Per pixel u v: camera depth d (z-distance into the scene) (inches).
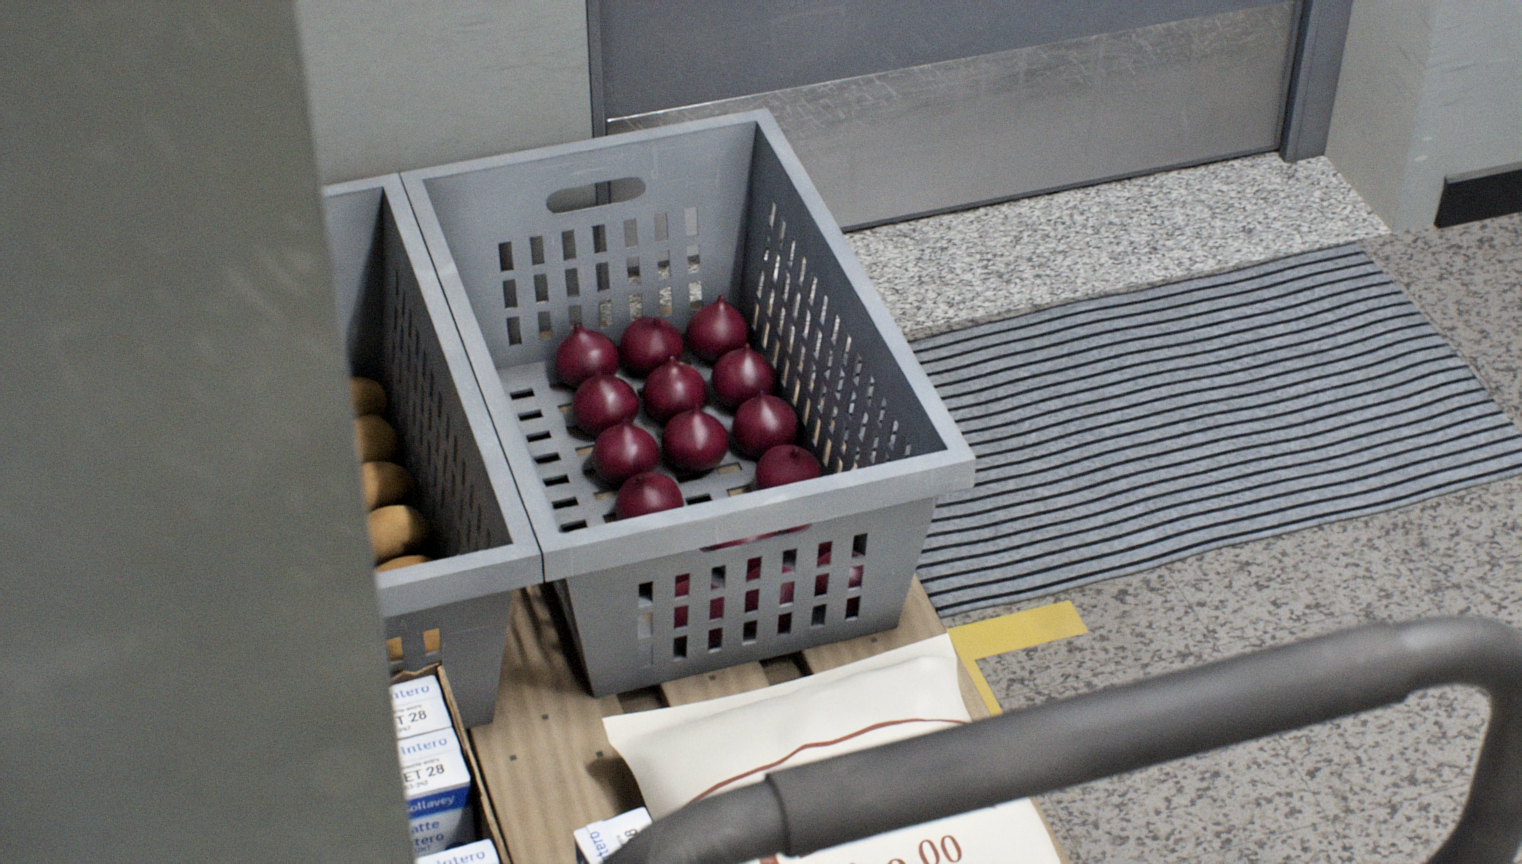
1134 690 34.61
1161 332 117.39
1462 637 35.74
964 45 118.12
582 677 92.48
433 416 94.68
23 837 25.73
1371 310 118.81
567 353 103.80
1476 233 124.19
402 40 98.71
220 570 24.28
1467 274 121.57
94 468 22.99
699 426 99.79
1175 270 121.55
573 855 86.01
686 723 87.09
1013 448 111.00
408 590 82.48
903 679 87.72
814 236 98.34
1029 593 103.76
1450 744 97.99
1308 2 122.70
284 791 26.55
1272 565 105.68
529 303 104.68
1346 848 93.90
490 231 102.21
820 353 99.13
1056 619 103.01
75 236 21.34
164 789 25.95
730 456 101.84
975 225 124.21
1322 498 108.49
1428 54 117.32
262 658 25.21
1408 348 116.60
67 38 20.13
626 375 105.78
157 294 21.99
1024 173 124.42
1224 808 95.34
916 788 33.44
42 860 26.03
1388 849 93.89
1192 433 111.93
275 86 21.04
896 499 87.33
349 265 100.96
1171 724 34.39
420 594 82.78
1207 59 123.55
